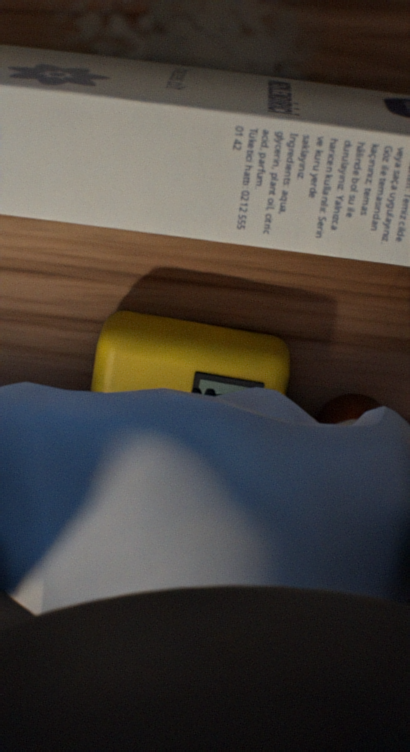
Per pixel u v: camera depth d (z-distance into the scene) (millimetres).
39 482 170
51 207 330
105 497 166
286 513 165
